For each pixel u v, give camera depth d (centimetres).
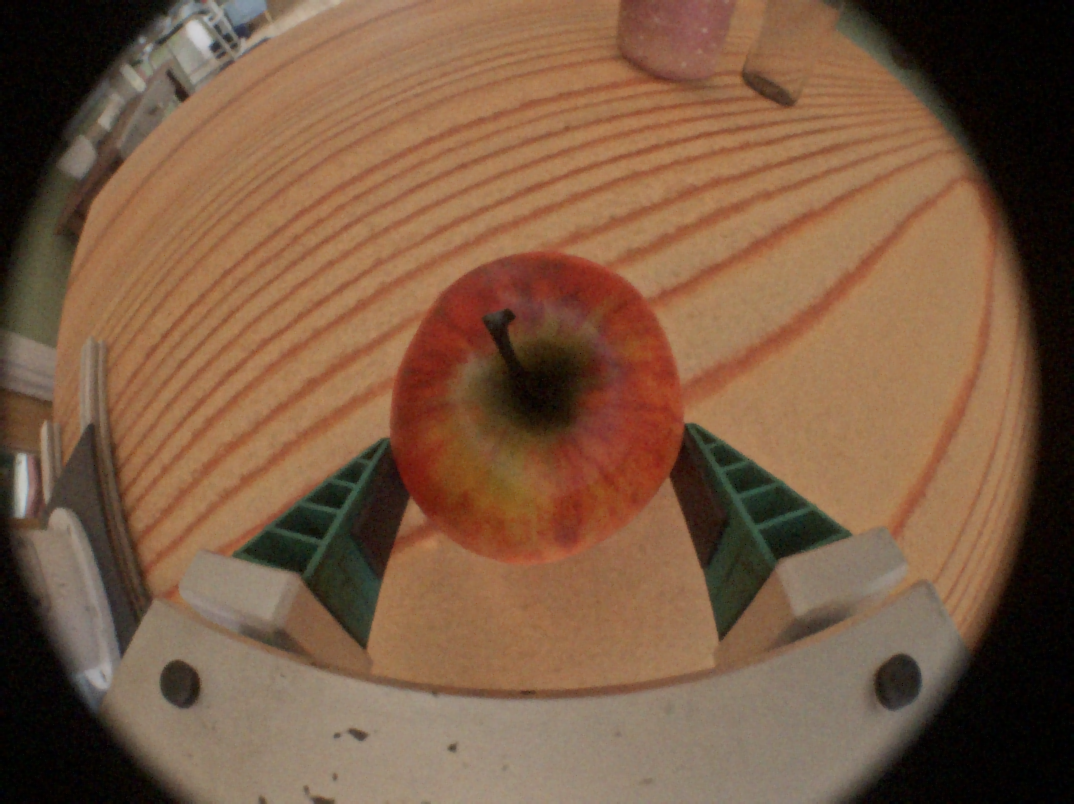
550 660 11.1
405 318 13.9
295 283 14.7
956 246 13.1
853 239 13.5
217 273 15.5
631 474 6.6
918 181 14.6
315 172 16.2
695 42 12.3
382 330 13.8
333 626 5.4
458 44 18.5
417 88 17.3
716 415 12.4
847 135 15.5
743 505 5.9
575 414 6.8
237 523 12.7
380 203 15.2
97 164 36.5
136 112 42.0
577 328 6.6
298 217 15.6
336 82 18.7
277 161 17.0
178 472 13.4
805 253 13.5
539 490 6.3
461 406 6.6
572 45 17.7
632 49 14.8
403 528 12.3
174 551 12.6
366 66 18.9
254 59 23.8
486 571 11.9
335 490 7.9
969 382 11.2
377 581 7.7
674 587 11.3
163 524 12.9
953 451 10.6
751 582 5.1
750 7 21.6
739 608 5.3
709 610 11.0
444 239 14.5
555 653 11.1
